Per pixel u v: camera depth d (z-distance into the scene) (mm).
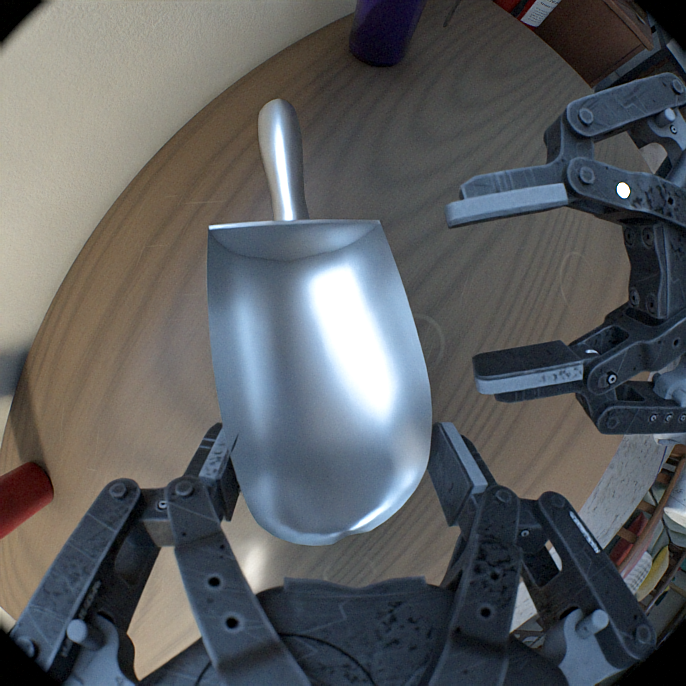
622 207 54
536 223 260
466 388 252
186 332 220
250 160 222
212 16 134
